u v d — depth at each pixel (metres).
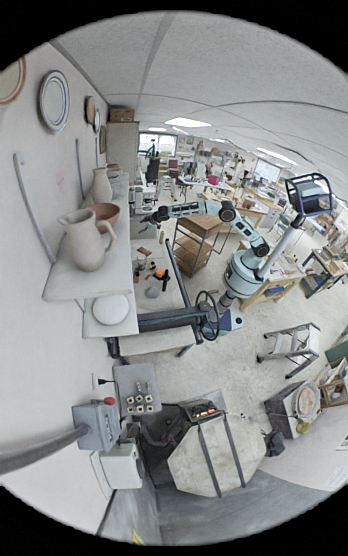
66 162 0.404
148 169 4.742
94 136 0.684
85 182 0.686
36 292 0.291
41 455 0.068
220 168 6.872
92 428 0.269
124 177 0.986
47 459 0.090
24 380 0.169
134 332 0.611
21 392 0.146
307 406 0.916
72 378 0.378
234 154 6.397
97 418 0.293
